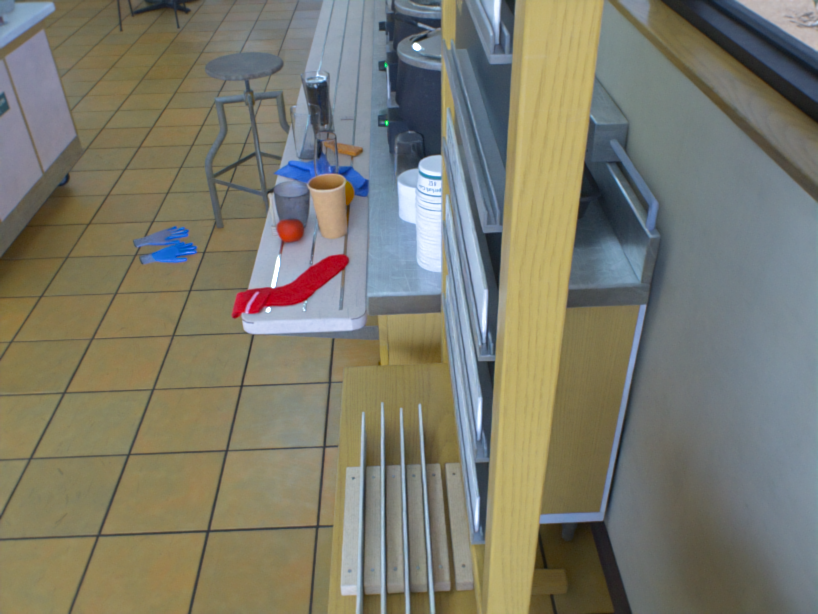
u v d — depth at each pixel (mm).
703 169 1246
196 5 7111
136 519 2130
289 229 1709
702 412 1289
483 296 615
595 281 1475
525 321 541
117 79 5357
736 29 1335
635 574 1712
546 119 450
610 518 1906
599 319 1520
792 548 1003
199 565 2001
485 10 529
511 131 480
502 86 630
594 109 1680
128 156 4233
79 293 3093
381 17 3159
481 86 779
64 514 2150
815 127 1020
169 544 2056
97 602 1914
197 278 3168
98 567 2000
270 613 1878
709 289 1240
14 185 3211
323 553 2021
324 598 1910
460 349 822
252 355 2731
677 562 1439
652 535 1581
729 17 1401
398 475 1176
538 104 445
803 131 1010
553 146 461
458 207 828
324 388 2573
